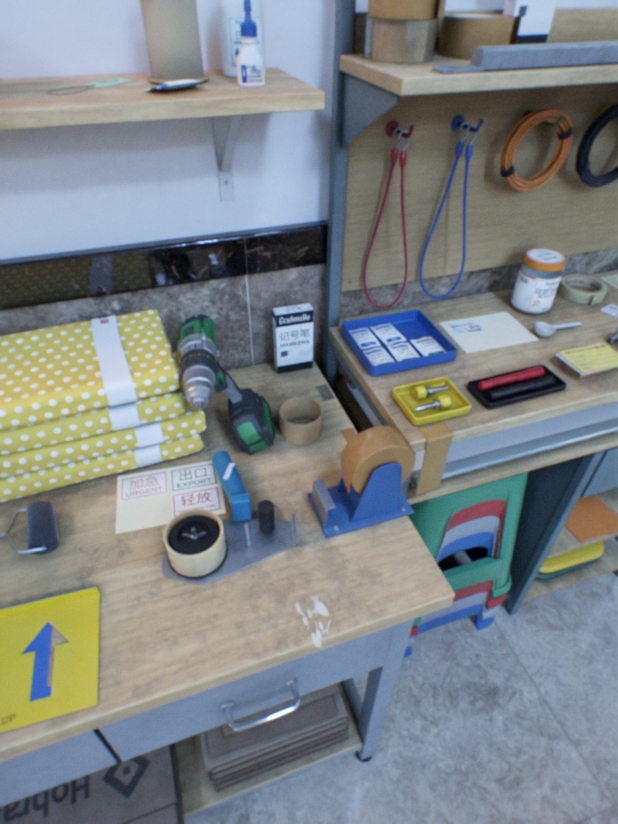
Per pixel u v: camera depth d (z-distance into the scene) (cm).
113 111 60.5
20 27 69.7
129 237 91.2
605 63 72.2
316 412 97.8
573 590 160.4
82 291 91.5
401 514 82.1
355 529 80.2
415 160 94.5
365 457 73.5
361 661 81.7
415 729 131.0
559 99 96.3
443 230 105.9
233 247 95.5
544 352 103.5
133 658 65.3
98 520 81.3
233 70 73.1
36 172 80.6
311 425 92.2
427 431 85.7
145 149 83.5
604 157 107.7
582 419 111.9
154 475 88.4
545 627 151.4
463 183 100.7
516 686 139.0
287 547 77.6
